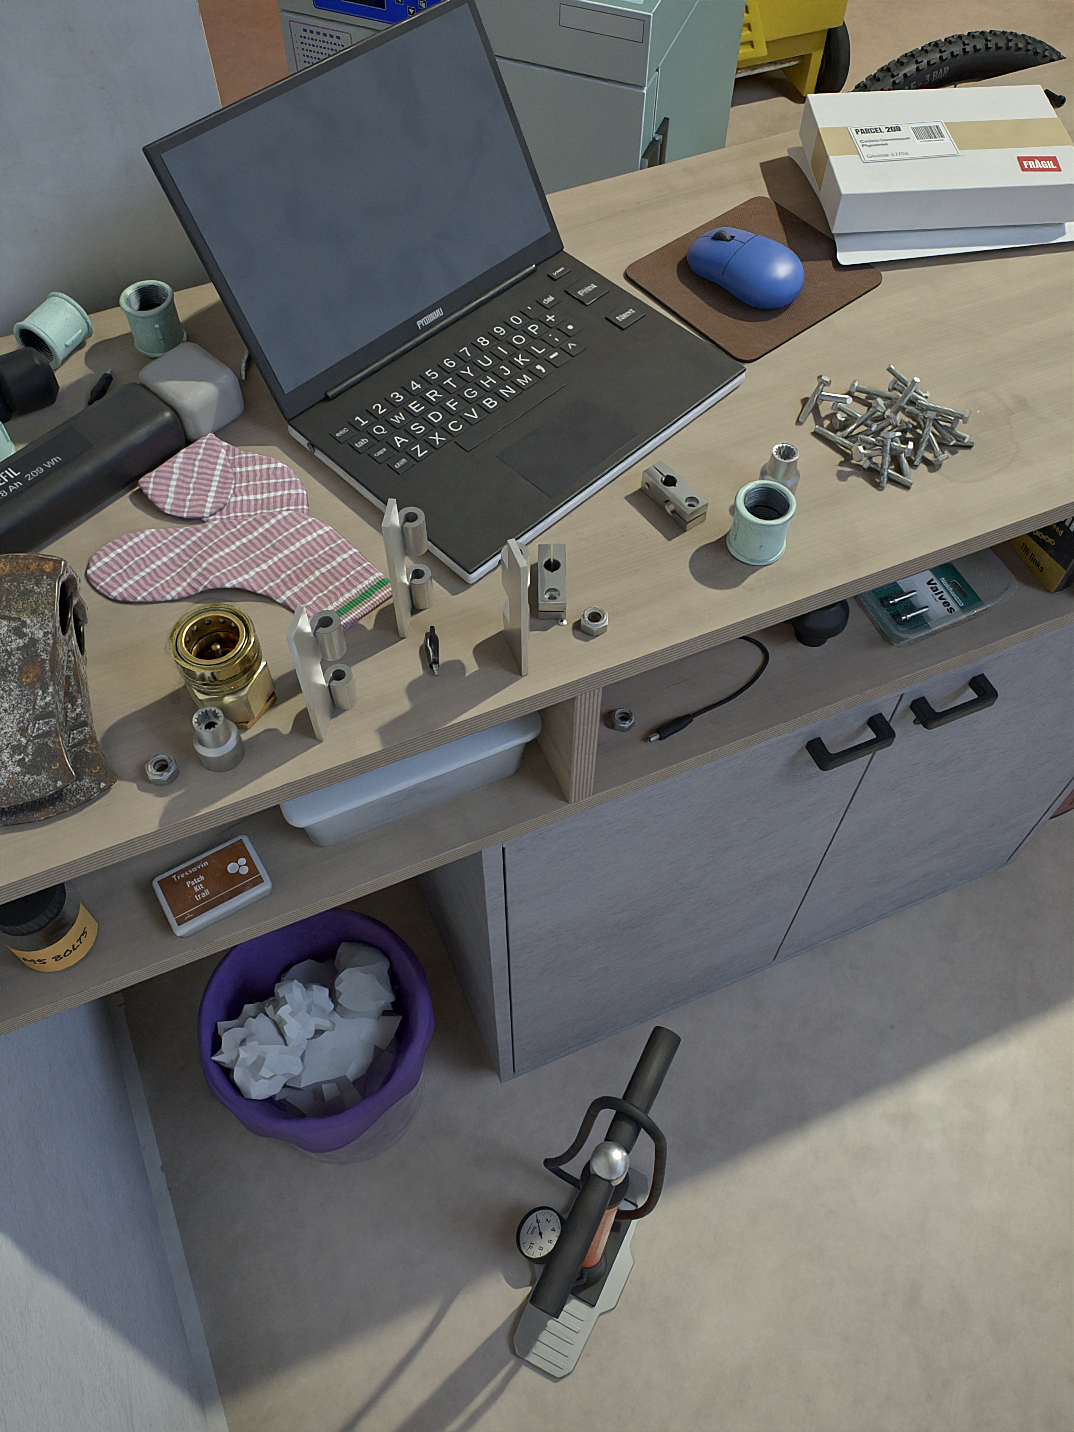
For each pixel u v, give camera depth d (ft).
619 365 3.190
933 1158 5.304
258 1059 4.435
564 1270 3.173
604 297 3.339
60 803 2.508
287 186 2.922
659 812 3.572
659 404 3.110
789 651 3.510
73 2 2.833
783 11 8.843
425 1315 4.966
